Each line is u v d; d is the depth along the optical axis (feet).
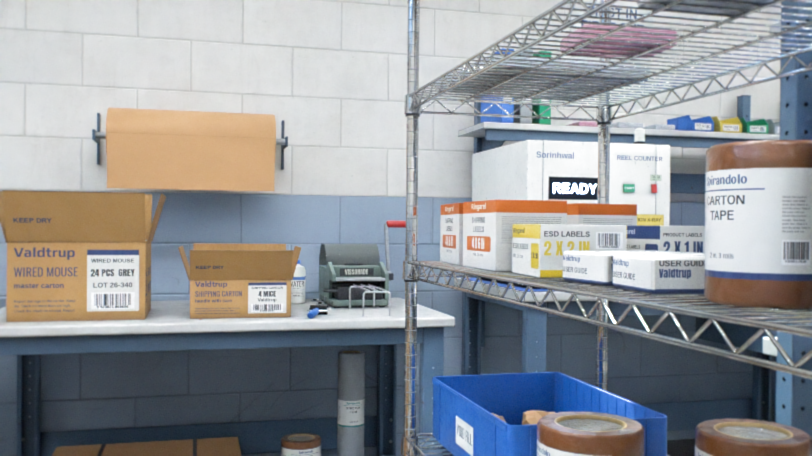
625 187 9.450
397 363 11.336
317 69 11.021
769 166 2.358
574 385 5.359
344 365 10.118
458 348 11.561
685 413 12.127
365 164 11.199
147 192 10.477
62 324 7.880
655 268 2.813
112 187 9.577
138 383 10.468
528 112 10.507
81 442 10.116
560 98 5.519
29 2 10.105
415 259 5.425
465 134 11.018
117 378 10.402
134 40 10.422
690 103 12.478
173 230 10.562
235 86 10.747
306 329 8.420
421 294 11.416
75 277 8.166
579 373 12.042
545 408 5.599
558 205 4.334
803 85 4.855
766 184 2.362
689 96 12.473
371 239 11.229
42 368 10.177
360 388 10.155
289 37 10.922
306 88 10.985
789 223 2.345
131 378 10.446
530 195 9.174
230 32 10.725
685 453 12.486
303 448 9.684
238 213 10.770
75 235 8.127
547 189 9.226
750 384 12.789
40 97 10.146
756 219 2.373
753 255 2.378
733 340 10.458
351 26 11.134
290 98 10.932
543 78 4.746
